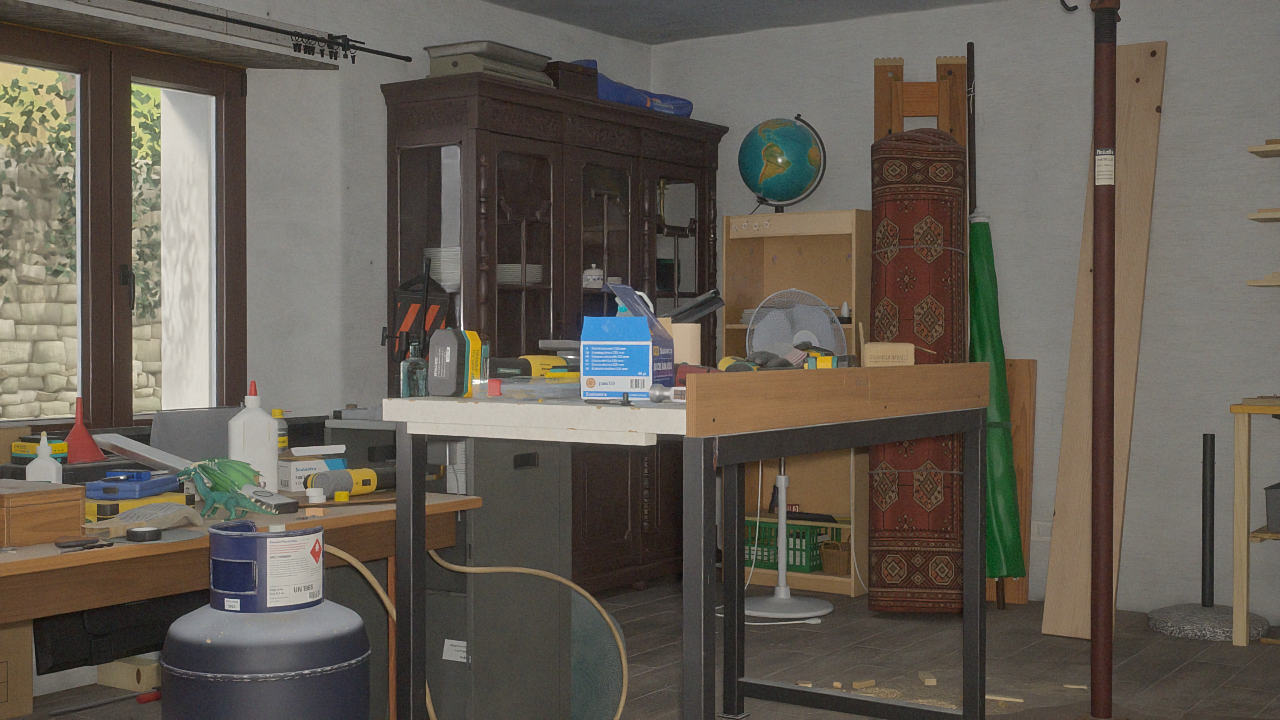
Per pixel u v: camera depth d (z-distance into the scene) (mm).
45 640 4376
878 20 6435
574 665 3902
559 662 3768
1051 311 6021
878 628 5495
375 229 5610
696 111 6965
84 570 2592
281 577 2544
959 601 5620
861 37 6482
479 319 5400
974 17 6190
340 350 5467
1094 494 4155
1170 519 5765
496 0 6100
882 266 5849
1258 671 4801
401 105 5584
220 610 2555
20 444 3161
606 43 6805
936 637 5334
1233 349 5625
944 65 6187
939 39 6277
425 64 5825
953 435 5699
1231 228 5622
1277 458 5542
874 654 5049
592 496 6009
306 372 5453
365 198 5563
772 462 6739
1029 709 4299
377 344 5618
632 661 4937
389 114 5620
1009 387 6075
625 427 2430
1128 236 5596
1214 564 5675
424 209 5791
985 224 6044
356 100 5517
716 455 2397
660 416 2391
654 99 6288
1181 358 5734
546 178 5901
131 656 4634
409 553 2728
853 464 6140
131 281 4925
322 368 5457
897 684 4613
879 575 5663
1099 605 4147
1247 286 5594
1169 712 4279
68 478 3116
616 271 6359
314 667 2495
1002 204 6132
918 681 4658
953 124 6150
